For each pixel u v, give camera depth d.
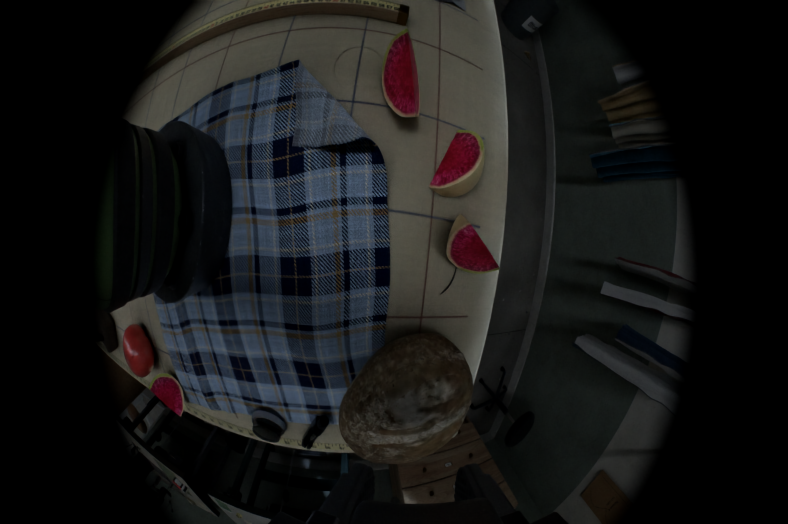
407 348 0.158
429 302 0.210
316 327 0.188
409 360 0.148
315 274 0.178
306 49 0.121
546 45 0.767
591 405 0.683
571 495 0.550
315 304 0.184
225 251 0.147
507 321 1.393
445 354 0.152
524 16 0.612
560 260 1.132
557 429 0.917
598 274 0.776
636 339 0.348
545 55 0.830
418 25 0.135
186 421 0.935
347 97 0.147
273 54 0.113
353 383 0.169
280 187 0.153
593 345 0.602
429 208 0.188
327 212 0.169
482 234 0.207
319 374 0.201
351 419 0.151
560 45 0.627
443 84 0.160
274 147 0.141
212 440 0.739
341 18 0.117
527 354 1.429
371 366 0.164
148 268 0.057
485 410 1.612
